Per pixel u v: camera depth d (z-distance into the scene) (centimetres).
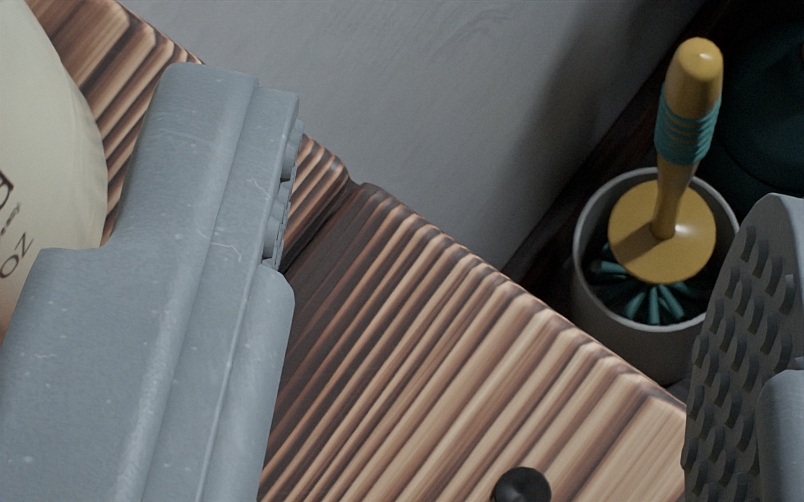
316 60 51.1
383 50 55.7
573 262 89.7
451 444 24.0
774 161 96.6
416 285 24.9
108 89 26.3
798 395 10.3
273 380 9.7
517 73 72.0
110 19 26.7
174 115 11.1
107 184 25.8
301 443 24.2
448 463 23.9
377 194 25.4
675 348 91.0
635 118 96.5
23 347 9.2
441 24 59.2
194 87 11.4
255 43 46.4
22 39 21.1
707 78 64.2
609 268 93.4
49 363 9.2
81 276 9.7
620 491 23.6
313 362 24.6
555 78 78.3
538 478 23.7
